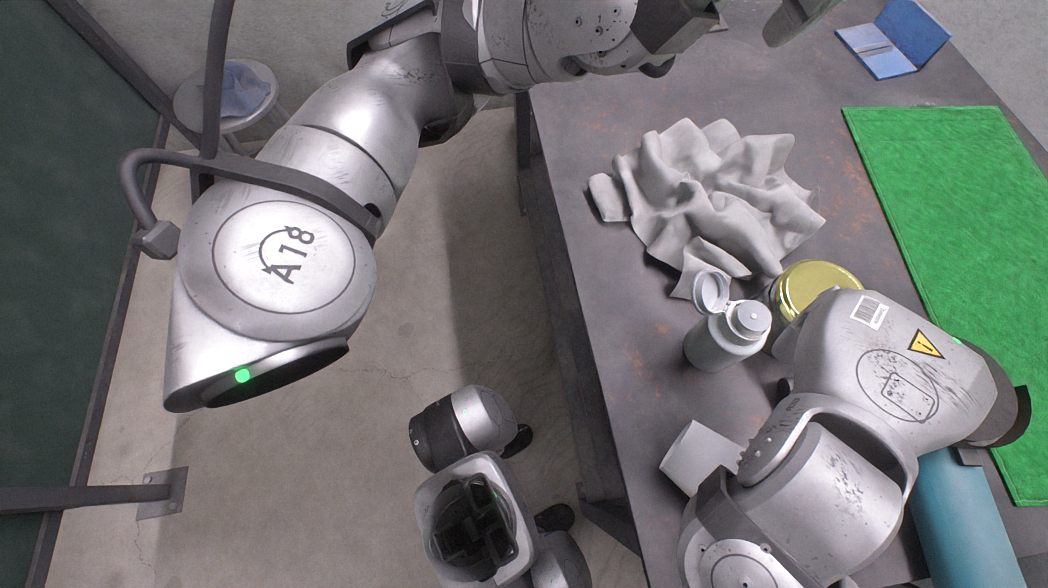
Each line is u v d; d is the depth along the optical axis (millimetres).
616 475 948
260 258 153
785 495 175
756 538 182
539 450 1183
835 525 167
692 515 206
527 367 1280
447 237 1472
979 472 369
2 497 782
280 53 1368
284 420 1224
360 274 174
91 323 1059
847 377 206
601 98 636
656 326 487
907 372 207
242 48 1334
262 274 152
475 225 1491
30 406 897
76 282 1038
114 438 1208
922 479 382
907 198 551
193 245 147
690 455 374
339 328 170
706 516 193
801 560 176
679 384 459
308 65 1421
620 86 646
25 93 990
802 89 640
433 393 1251
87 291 1062
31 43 1022
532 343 1311
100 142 1168
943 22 713
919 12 626
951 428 195
